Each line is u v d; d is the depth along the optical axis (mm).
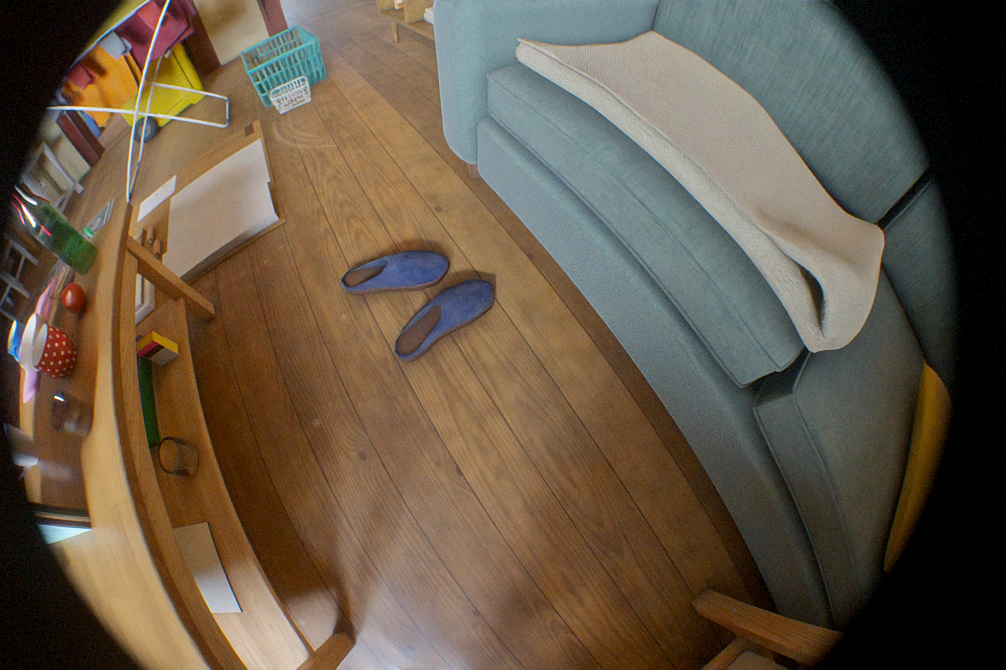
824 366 328
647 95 470
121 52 524
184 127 1364
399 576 605
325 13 2038
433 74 1319
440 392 768
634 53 553
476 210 968
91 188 1306
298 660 392
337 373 785
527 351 803
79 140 1179
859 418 281
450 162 1053
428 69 1345
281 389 768
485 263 896
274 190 1033
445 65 623
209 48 1562
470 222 950
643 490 669
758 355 368
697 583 561
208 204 1030
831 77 285
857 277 273
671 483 671
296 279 889
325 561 610
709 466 545
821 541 288
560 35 582
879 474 240
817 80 323
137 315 820
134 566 211
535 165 639
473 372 785
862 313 274
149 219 1042
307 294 869
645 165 452
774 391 381
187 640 182
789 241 292
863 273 280
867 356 318
